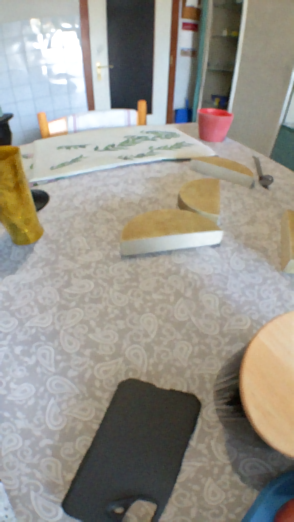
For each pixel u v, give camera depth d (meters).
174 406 0.172
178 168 0.513
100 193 0.431
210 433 0.161
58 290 0.274
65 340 0.228
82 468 0.129
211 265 0.306
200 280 0.288
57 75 1.555
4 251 0.318
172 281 0.287
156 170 0.503
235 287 0.280
